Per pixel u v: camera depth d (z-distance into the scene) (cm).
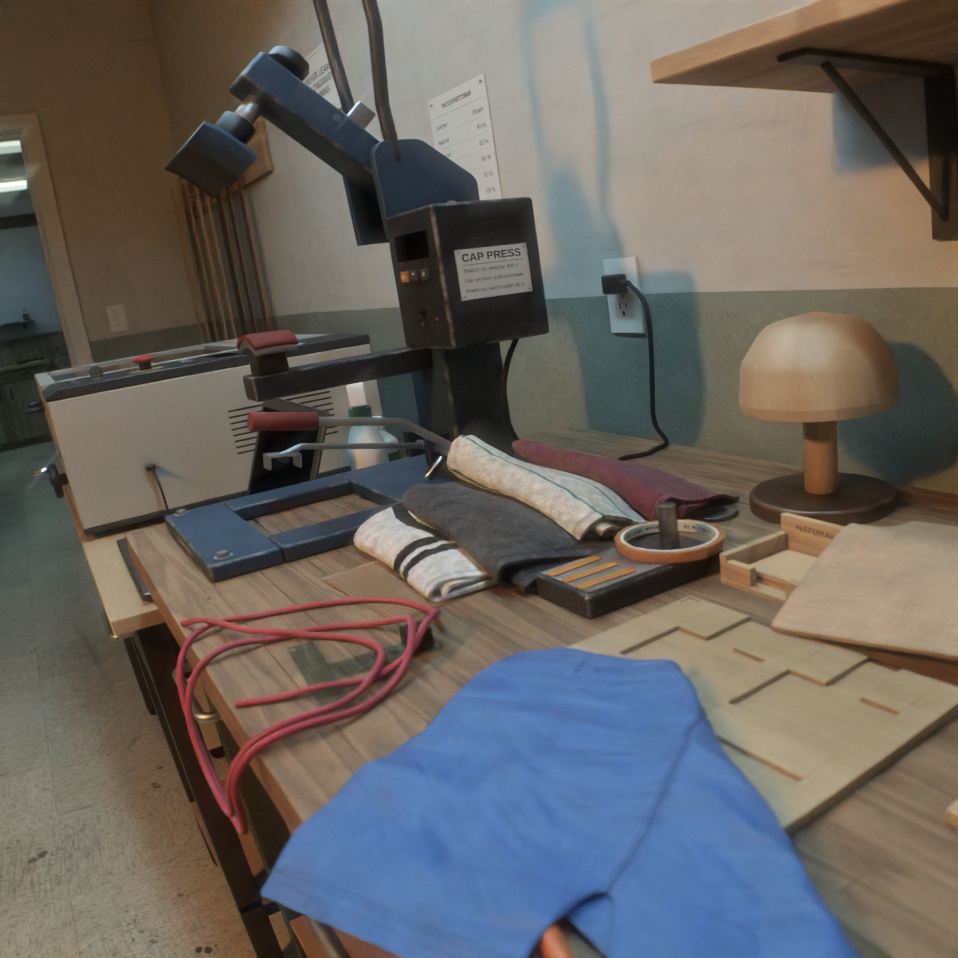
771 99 84.3
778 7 79.7
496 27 120.7
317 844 38.9
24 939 141.2
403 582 73.4
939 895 30.6
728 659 51.9
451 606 67.1
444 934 31.7
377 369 94.8
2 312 803.4
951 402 77.4
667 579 64.3
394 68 150.7
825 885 32.3
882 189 76.9
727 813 35.3
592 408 129.0
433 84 140.7
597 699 48.4
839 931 28.3
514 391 147.4
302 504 103.6
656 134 100.3
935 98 68.4
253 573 80.6
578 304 124.4
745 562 64.8
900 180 74.9
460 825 38.9
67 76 289.3
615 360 120.8
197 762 115.1
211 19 236.9
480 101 129.8
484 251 82.7
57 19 282.9
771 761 40.2
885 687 45.2
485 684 51.5
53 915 147.4
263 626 67.2
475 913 32.5
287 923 116.2
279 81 81.4
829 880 32.5
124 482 142.1
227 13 223.0
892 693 44.5
